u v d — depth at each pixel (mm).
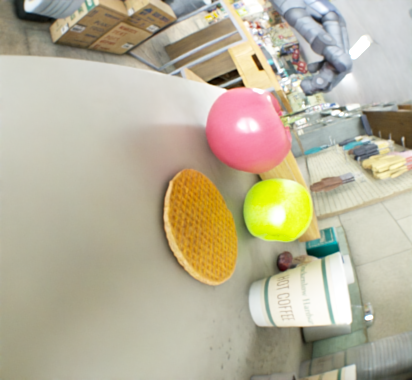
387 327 374
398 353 226
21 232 78
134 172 153
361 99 5363
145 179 160
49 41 1131
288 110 1723
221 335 169
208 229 196
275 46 10139
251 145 223
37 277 77
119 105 159
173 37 3149
